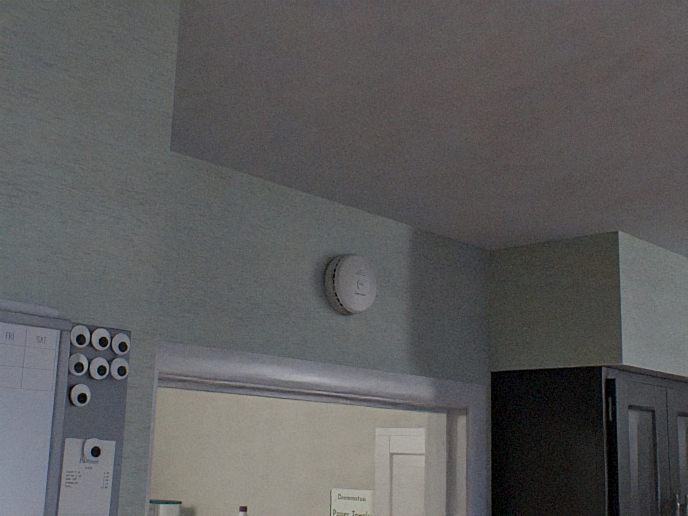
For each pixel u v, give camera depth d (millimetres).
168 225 1731
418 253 2258
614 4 1157
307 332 1957
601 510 2149
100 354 970
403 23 1223
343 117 1561
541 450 2277
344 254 2038
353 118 1564
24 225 939
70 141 988
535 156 1726
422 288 2253
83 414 947
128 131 1043
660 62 1317
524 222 2189
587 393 2221
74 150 990
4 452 870
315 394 1994
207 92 1472
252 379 1815
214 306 1786
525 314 2370
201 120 1594
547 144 1661
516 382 2356
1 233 920
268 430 4243
